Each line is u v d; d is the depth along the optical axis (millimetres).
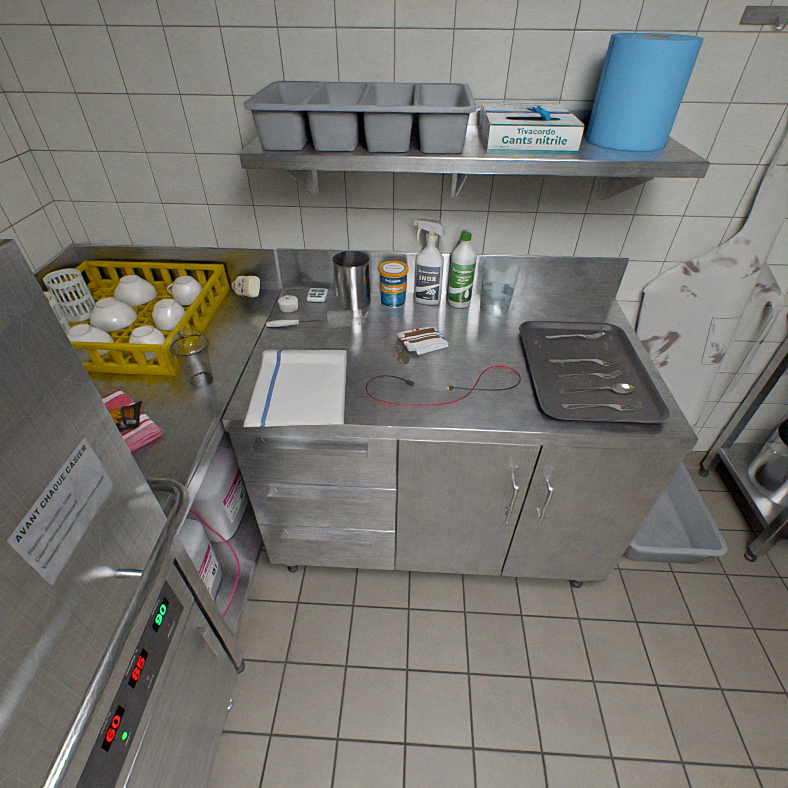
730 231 1512
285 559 1675
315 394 1278
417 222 1478
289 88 1293
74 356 651
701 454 2189
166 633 982
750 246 1464
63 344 630
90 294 1533
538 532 1477
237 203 1539
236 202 1537
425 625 1690
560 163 1098
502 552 1565
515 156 1110
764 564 1872
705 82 1256
